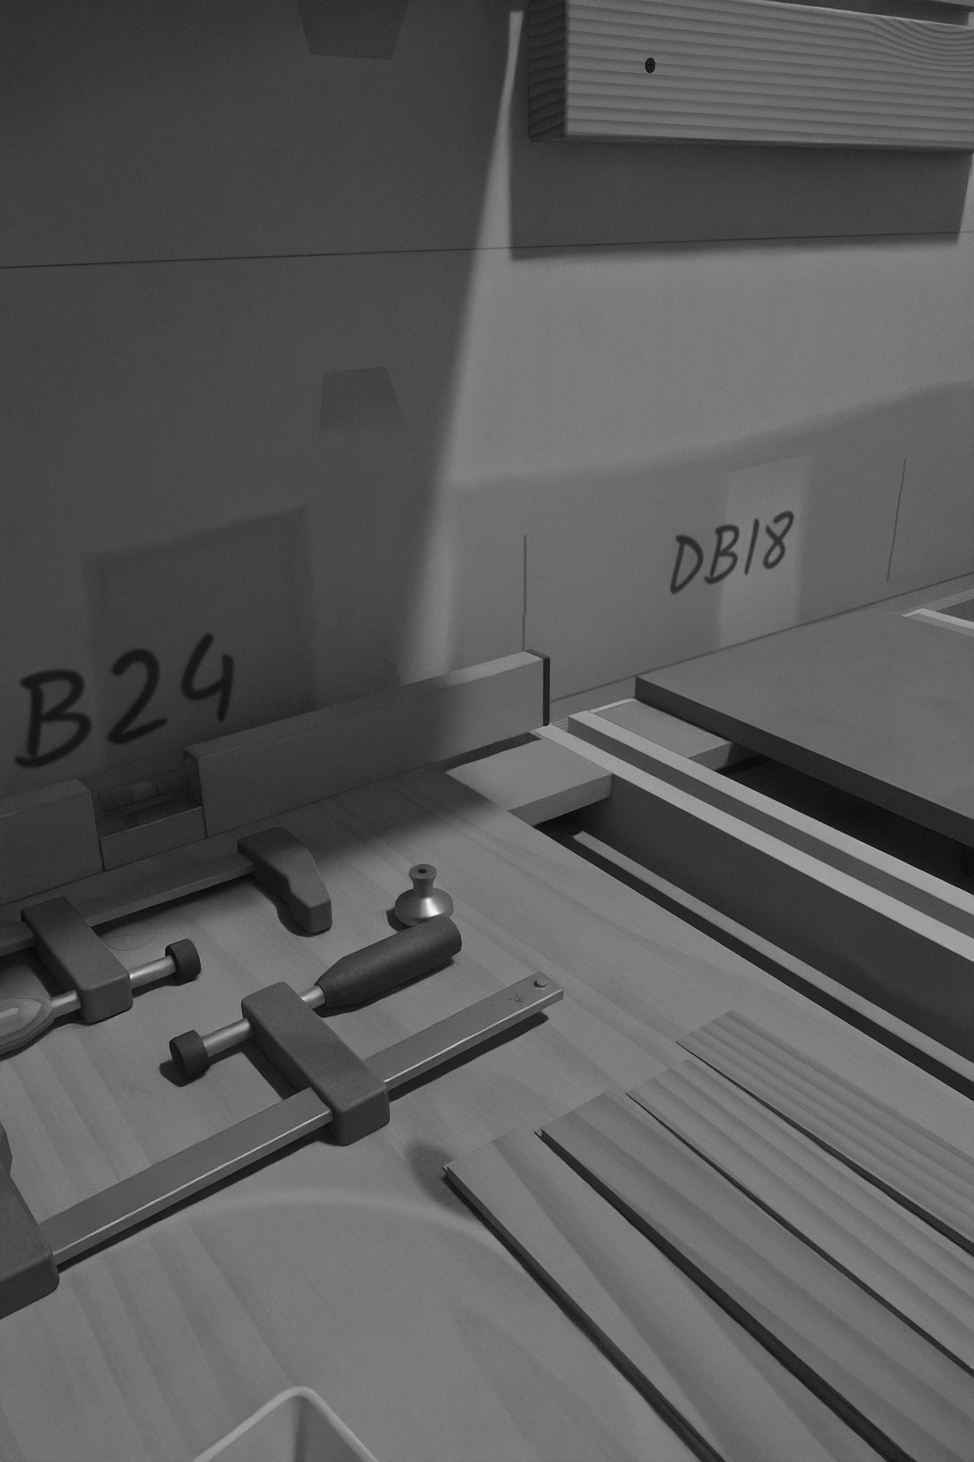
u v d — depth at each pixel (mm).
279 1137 460
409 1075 493
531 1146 464
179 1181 440
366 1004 560
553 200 785
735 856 732
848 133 873
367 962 553
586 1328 396
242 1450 332
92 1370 384
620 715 905
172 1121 489
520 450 837
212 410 692
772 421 984
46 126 592
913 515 1148
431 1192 452
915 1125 476
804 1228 429
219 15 624
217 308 674
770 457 997
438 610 840
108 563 686
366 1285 413
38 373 628
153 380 666
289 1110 473
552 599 902
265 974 583
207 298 669
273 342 701
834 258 964
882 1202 440
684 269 872
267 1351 390
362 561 788
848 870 710
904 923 638
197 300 666
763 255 915
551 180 779
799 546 1059
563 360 833
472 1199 444
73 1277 418
